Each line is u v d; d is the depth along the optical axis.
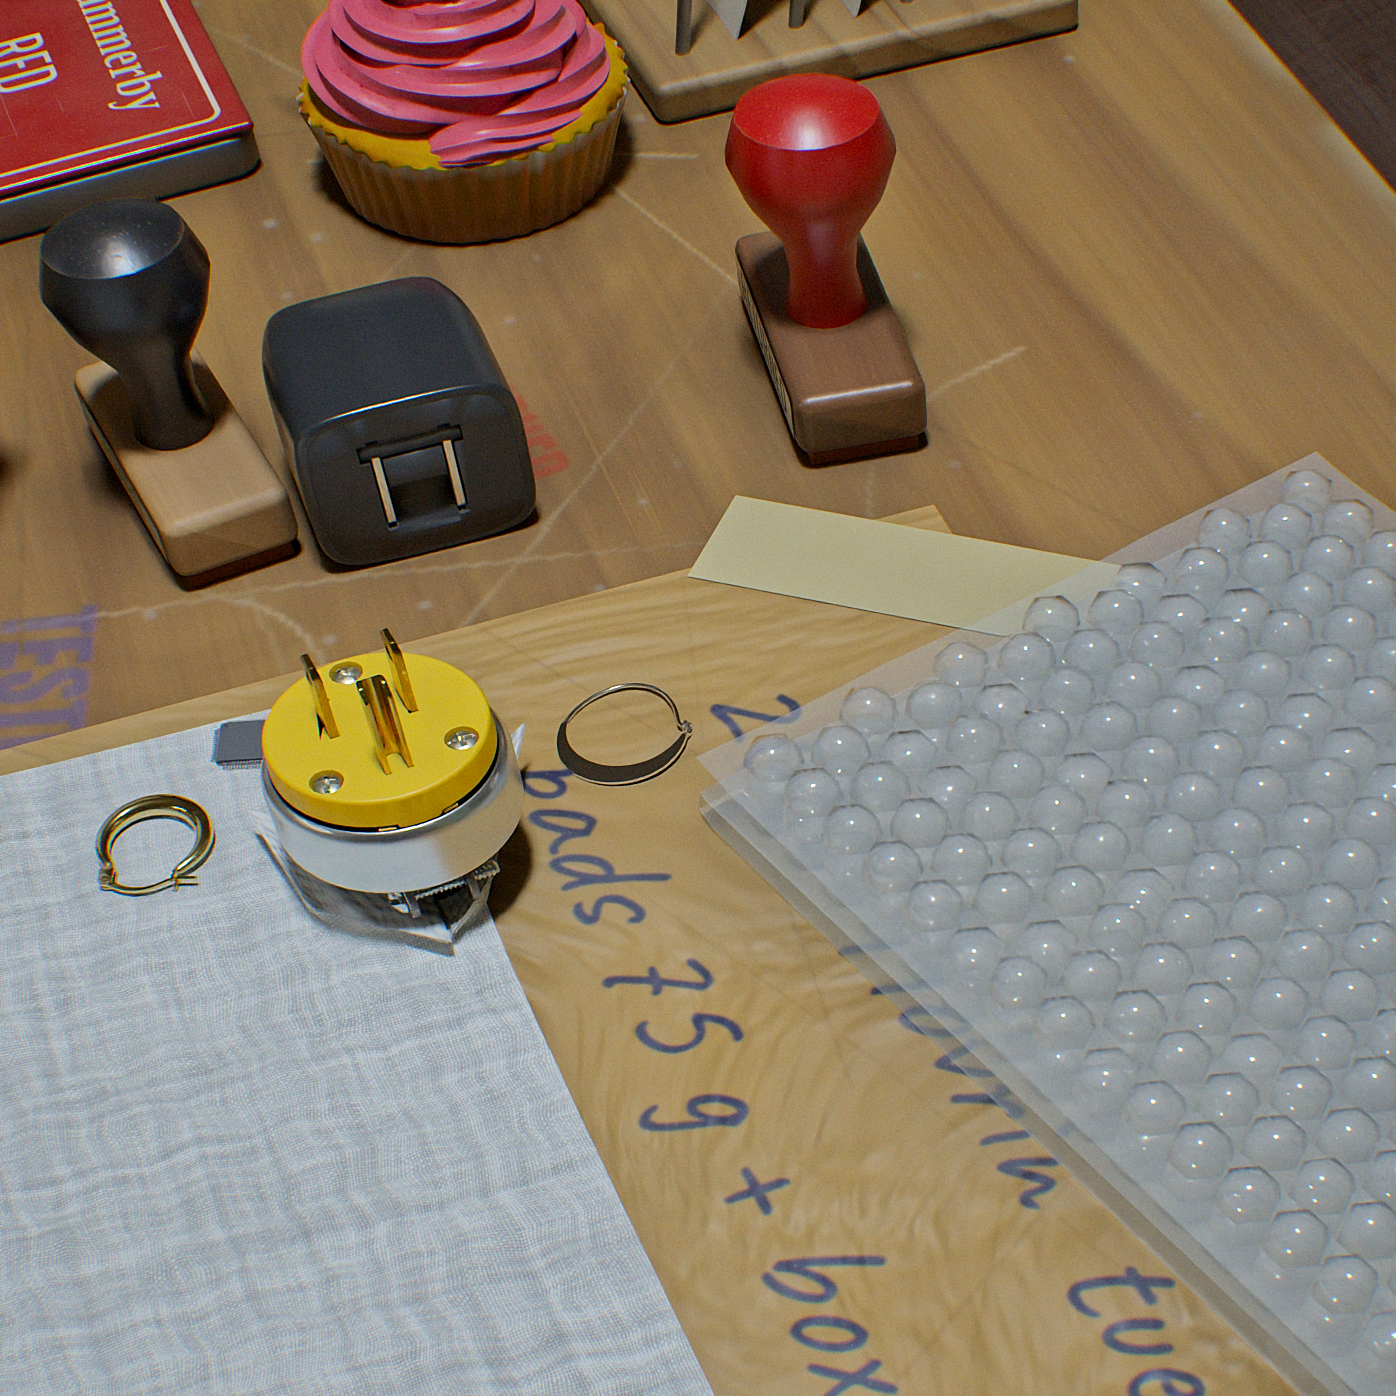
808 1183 0.472
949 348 0.605
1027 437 0.585
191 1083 0.494
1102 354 0.600
